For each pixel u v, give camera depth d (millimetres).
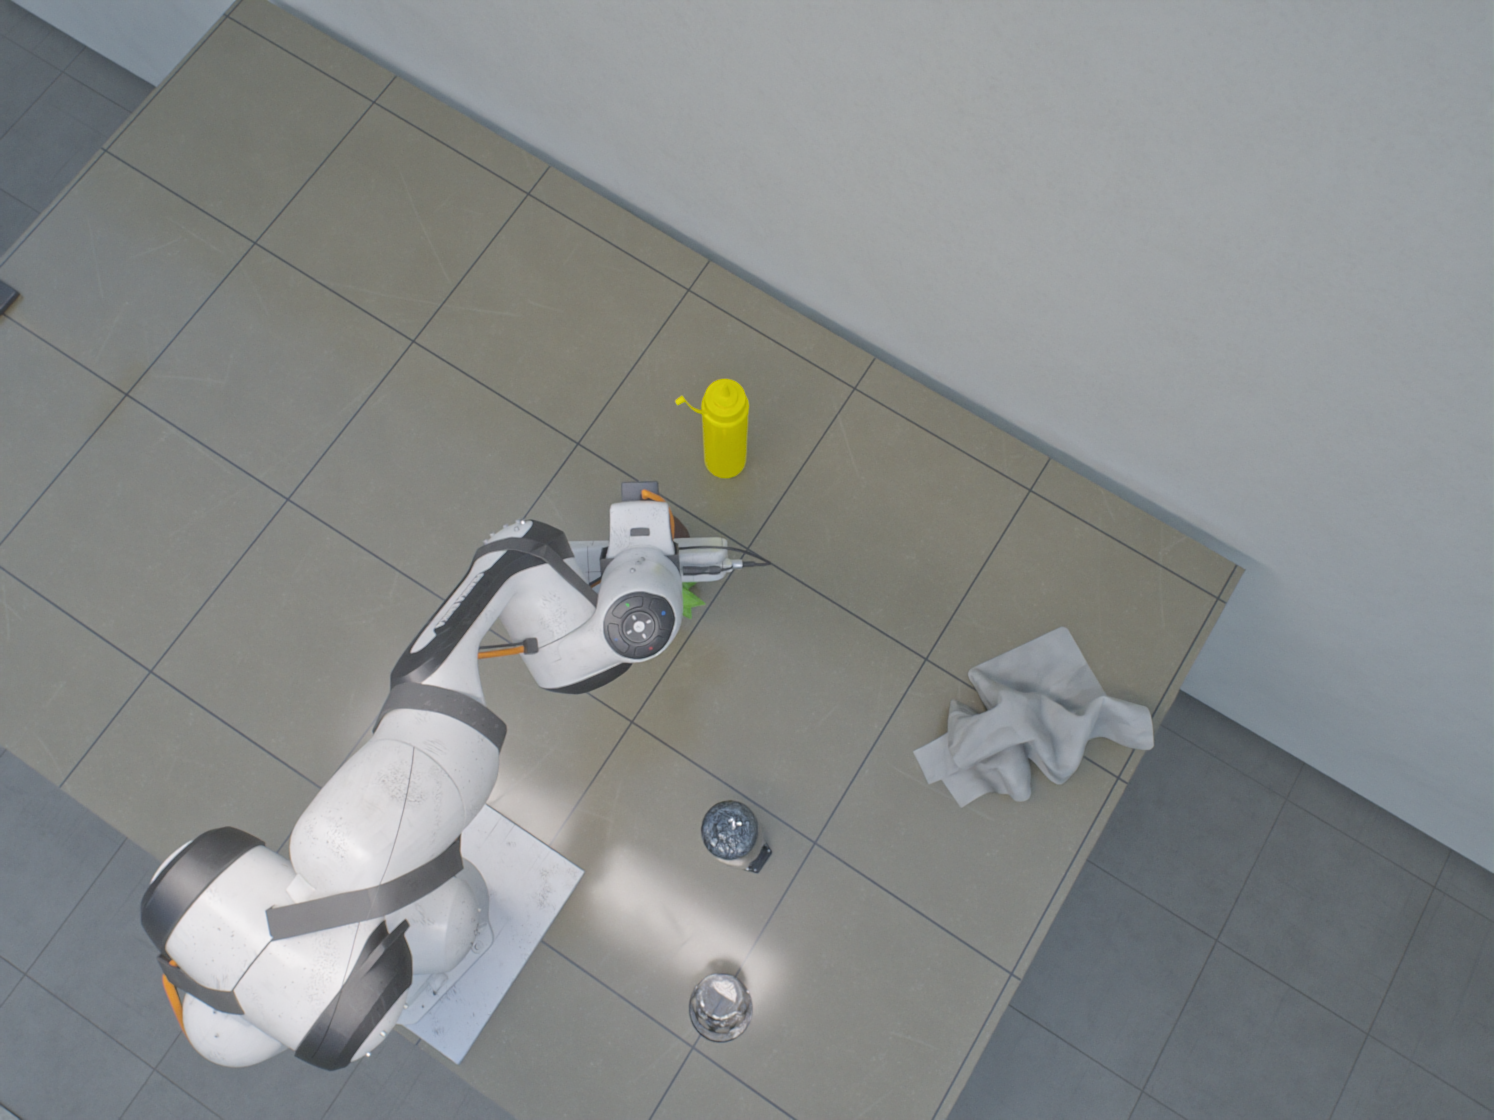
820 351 1742
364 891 843
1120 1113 2160
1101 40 1053
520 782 1572
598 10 1454
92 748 1583
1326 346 1237
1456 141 940
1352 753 2155
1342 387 1279
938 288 1562
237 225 1793
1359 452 1362
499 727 970
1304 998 2213
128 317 1751
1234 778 2321
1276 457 1466
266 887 853
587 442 1703
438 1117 2153
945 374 1759
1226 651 2074
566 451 1699
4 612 1632
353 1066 2175
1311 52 943
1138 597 1644
